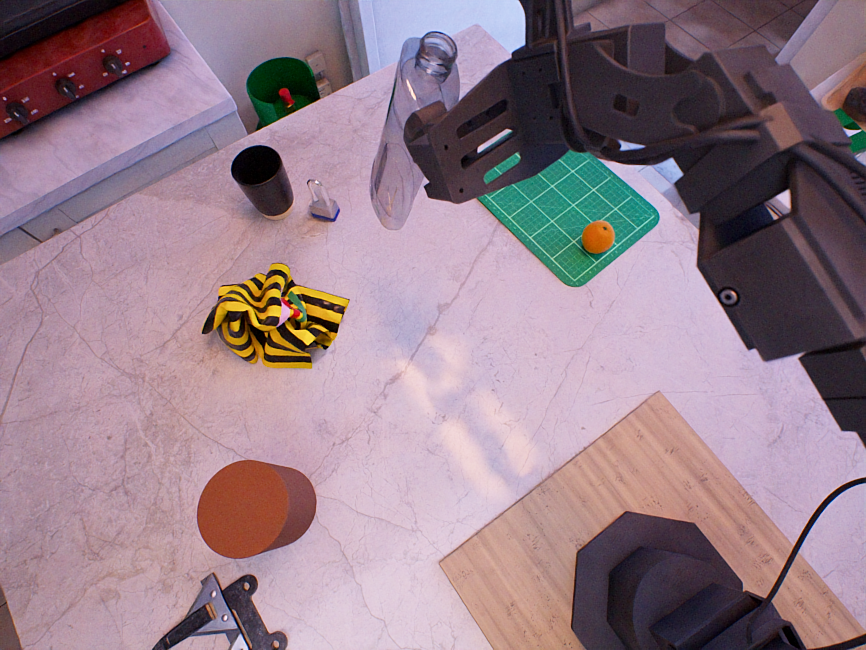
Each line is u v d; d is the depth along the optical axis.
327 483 0.605
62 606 0.552
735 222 0.190
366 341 0.677
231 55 1.368
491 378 0.656
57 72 0.759
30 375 0.661
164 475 0.609
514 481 0.605
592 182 0.775
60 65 0.754
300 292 0.695
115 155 0.788
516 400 0.644
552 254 0.725
